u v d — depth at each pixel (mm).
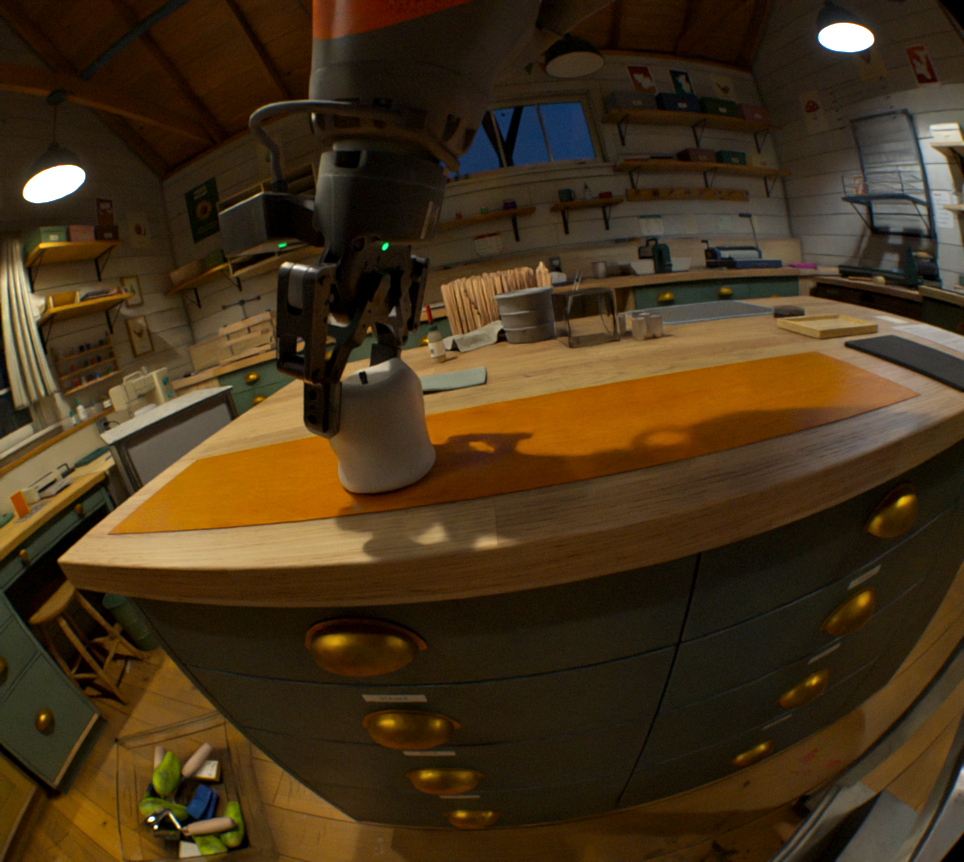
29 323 1083
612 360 444
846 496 163
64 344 1390
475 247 2244
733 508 170
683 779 419
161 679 1040
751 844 308
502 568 189
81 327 1508
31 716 491
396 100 140
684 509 172
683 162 1744
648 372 376
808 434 192
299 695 322
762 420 224
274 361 1887
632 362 420
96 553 243
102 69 1042
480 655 274
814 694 289
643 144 1888
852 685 342
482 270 2203
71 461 1346
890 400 185
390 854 520
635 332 511
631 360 429
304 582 203
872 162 916
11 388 1030
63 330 1379
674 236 2099
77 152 1236
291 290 171
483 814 447
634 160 1799
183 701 953
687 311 668
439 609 256
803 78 1061
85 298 1400
